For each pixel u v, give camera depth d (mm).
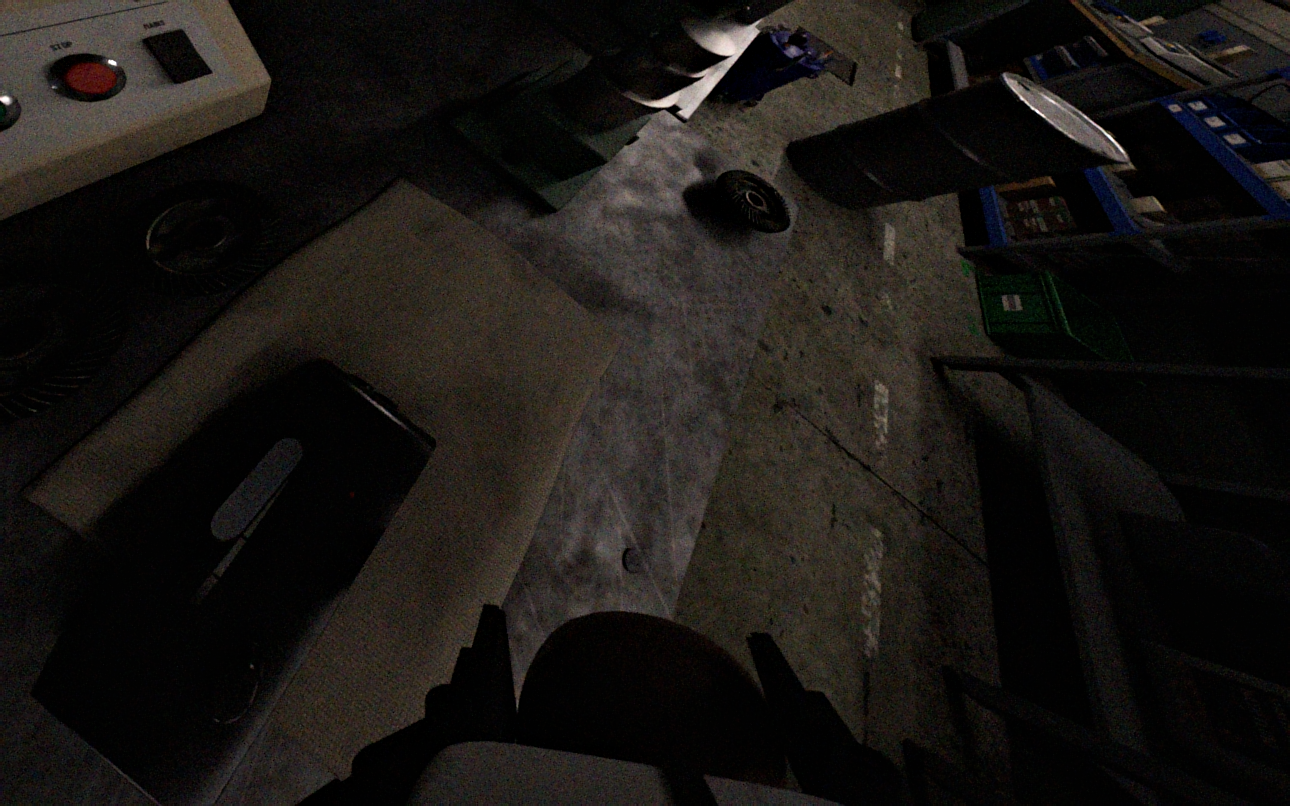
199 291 208
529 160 348
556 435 241
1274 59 2366
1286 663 1022
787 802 89
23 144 181
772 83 1998
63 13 183
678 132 461
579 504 226
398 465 189
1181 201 1861
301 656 149
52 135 187
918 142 1672
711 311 331
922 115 1688
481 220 312
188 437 191
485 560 199
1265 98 2207
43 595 155
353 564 166
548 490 224
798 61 1834
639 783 93
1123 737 846
